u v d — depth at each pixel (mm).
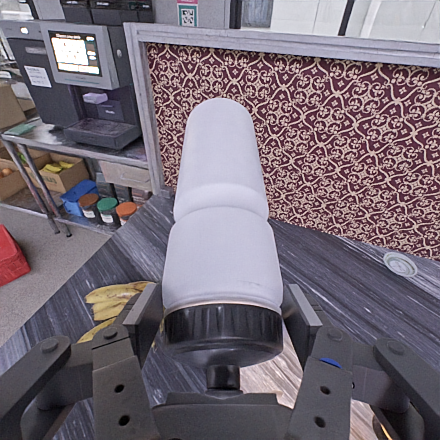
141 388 62
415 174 683
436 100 573
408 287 734
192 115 237
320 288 720
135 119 1374
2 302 1555
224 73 696
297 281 735
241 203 158
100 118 1440
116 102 1344
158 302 127
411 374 72
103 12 1114
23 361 77
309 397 60
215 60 684
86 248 1926
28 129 1471
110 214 1845
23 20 1212
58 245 1939
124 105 1340
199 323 108
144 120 842
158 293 126
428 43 495
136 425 53
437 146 626
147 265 760
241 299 115
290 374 544
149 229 883
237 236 132
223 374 114
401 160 674
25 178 1682
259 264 126
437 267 799
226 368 116
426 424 64
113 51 1102
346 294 707
